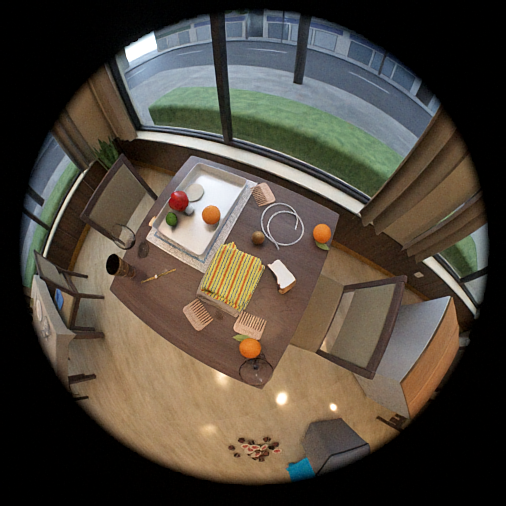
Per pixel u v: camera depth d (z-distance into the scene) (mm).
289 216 824
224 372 619
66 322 839
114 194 826
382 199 766
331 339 1331
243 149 1184
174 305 700
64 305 888
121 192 874
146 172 1837
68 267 1362
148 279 727
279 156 1133
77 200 1265
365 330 646
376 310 646
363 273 1503
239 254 747
